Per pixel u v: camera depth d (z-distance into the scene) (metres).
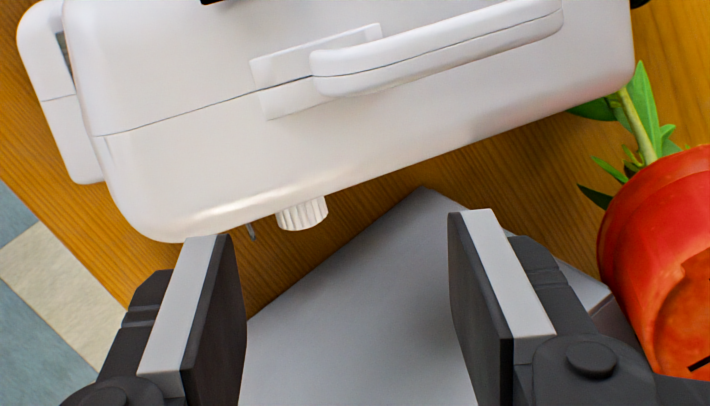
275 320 0.489
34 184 0.442
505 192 0.564
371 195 0.524
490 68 0.269
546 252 0.106
